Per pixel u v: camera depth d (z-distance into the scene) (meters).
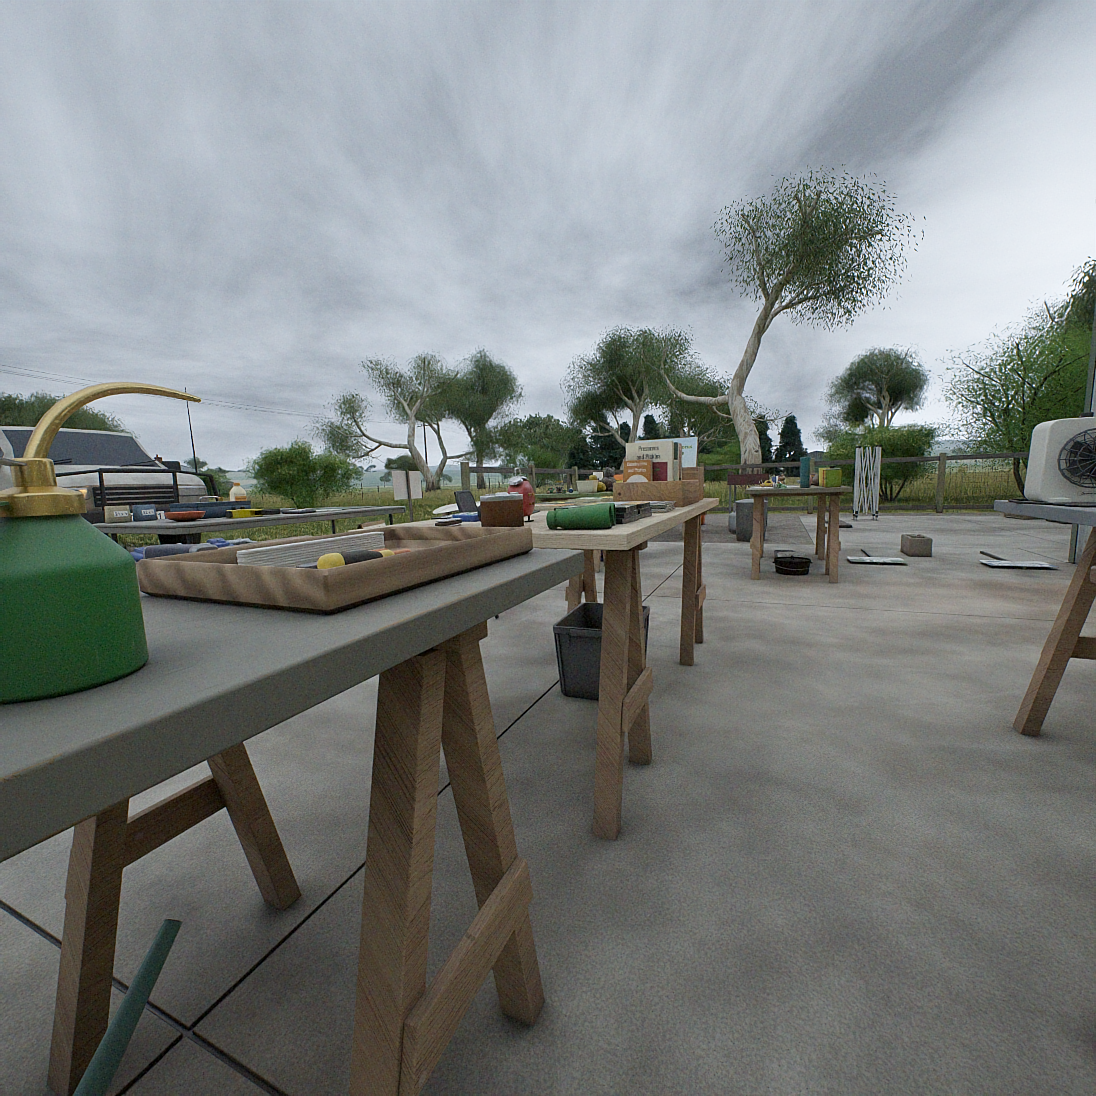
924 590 3.657
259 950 0.959
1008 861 1.114
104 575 0.287
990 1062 0.738
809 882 1.075
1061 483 1.455
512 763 1.572
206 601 0.503
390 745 0.538
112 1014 0.849
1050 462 1.458
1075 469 1.423
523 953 0.766
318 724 1.879
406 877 0.517
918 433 13.769
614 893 1.063
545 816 1.317
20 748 0.218
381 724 0.545
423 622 0.432
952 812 1.279
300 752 1.682
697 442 2.494
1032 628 2.714
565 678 2.032
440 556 0.567
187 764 0.259
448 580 0.575
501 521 1.212
